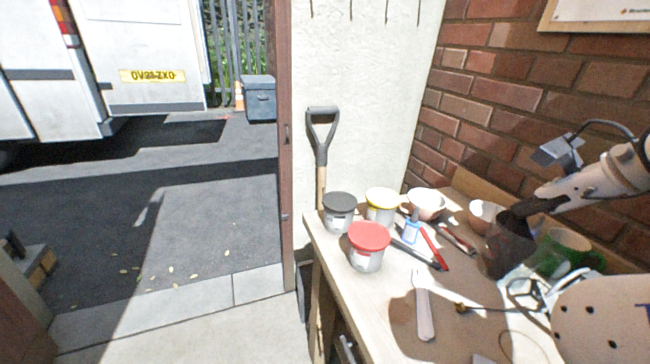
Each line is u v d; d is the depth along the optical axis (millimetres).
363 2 829
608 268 569
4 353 825
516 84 733
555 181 450
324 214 692
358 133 1064
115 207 1949
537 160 430
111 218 1839
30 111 2065
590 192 378
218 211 1973
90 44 2109
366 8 841
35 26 1851
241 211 1987
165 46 2282
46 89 2034
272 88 3572
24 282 1081
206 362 1081
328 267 598
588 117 597
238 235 1754
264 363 1088
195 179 2361
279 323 1241
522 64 712
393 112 1077
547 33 649
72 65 2019
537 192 454
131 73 2291
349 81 942
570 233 604
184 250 1615
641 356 156
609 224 588
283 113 910
